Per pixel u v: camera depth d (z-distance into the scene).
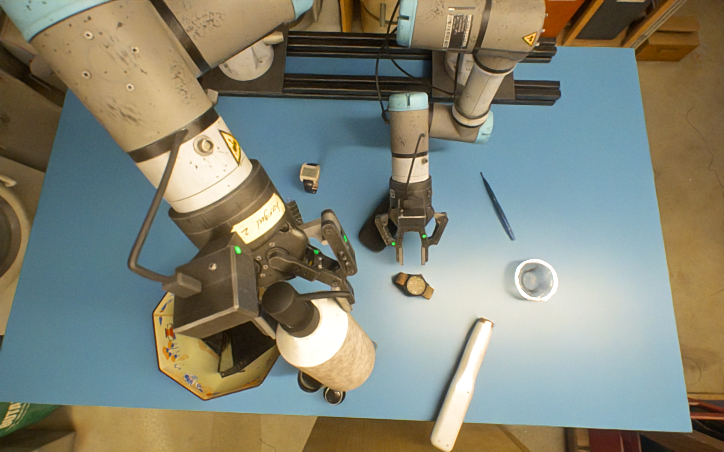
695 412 1.153
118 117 0.194
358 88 0.772
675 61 1.841
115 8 0.177
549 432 1.459
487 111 0.576
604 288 0.711
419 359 0.684
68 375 0.683
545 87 0.774
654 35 1.734
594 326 0.695
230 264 0.202
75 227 0.749
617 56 0.830
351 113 0.803
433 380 0.675
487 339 0.661
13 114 1.366
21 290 0.721
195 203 0.229
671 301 0.704
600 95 0.808
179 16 0.252
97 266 0.730
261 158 0.781
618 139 0.783
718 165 1.713
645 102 1.792
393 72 0.826
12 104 1.361
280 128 0.797
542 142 0.783
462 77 0.744
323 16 1.521
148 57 0.190
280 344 0.324
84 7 0.168
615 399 0.665
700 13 1.908
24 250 1.221
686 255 1.617
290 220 0.276
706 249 1.622
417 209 0.532
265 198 0.250
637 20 1.862
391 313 0.704
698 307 1.565
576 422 0.657
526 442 1.451
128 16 0.181
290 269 0.288
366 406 0.666
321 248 0.734
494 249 0.731
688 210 1.664
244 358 0.522
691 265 1.606
